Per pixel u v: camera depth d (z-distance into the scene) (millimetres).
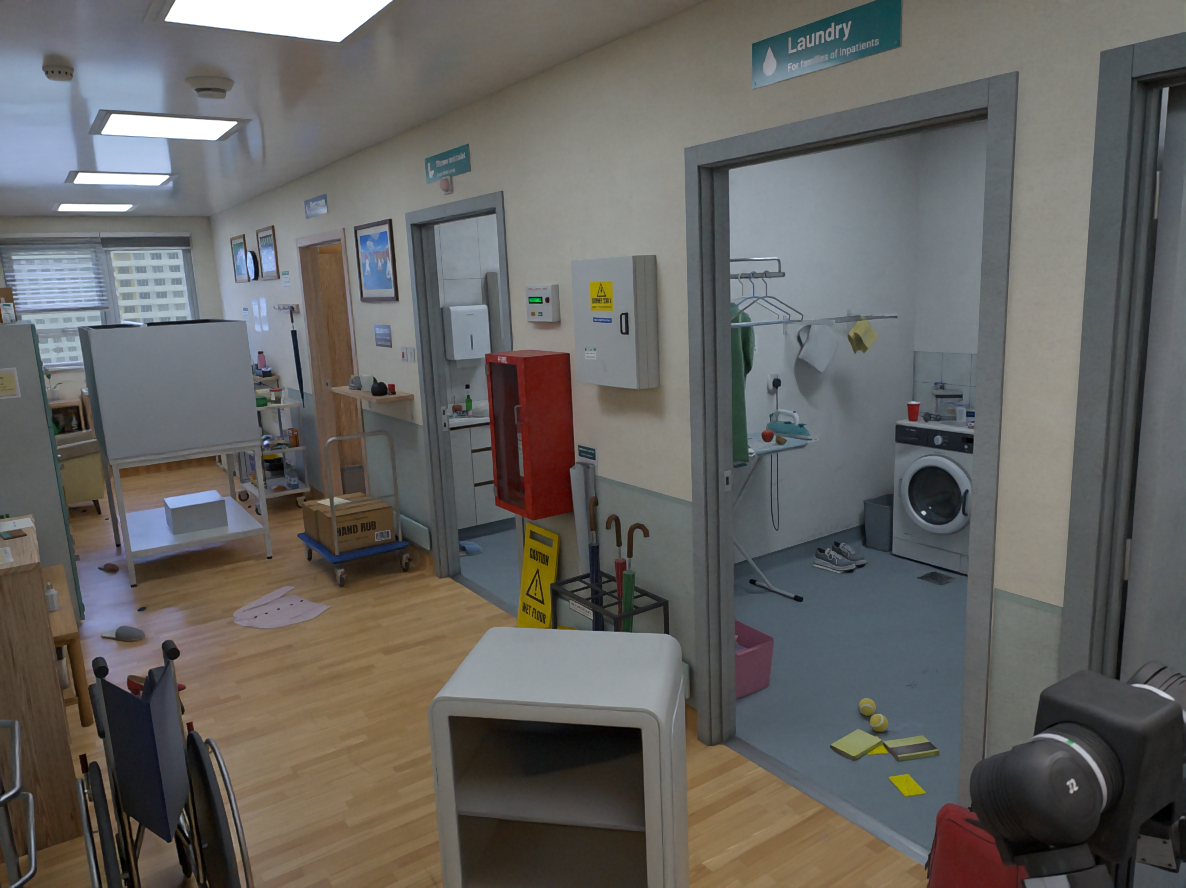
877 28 2167
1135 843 1017
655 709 1748
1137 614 1978
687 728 3285
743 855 2576
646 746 1753
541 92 3486
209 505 5613
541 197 3602
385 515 5288
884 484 5551
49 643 2683
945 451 4771
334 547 5139
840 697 3501
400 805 2902
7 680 2631
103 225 8533
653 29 2871
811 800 2829
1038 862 879
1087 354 1854
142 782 1989
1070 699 987
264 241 7343
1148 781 941
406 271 4908
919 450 4910
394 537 5340
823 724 3299
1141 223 1781
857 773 2968
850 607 4427
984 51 1955
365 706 3604
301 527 6403
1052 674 2037
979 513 2123
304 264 6573
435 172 4395
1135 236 1793
